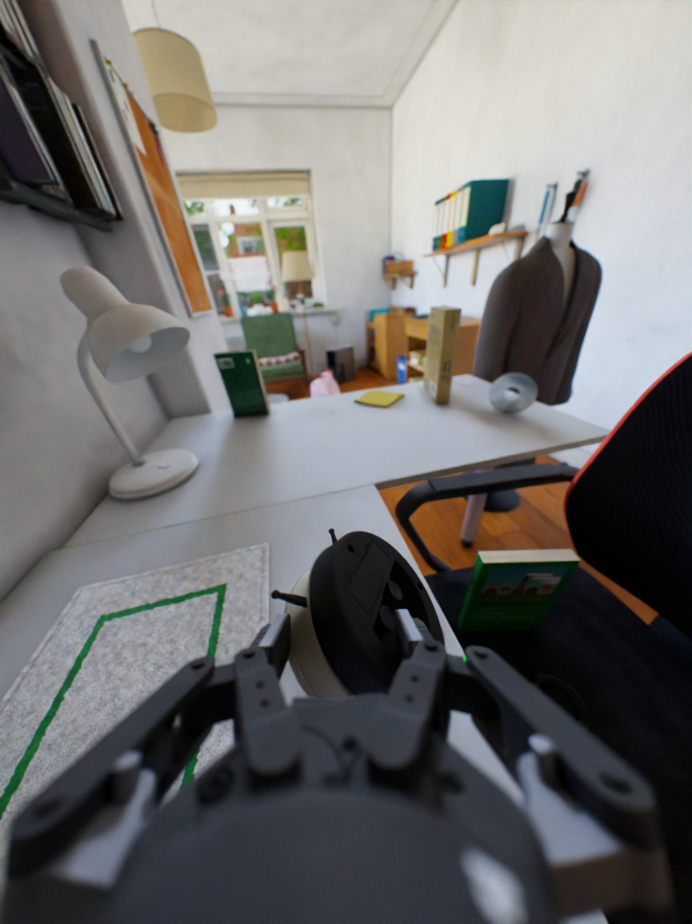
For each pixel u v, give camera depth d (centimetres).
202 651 30.6
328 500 51.9
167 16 181.8
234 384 86.3
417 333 253.4
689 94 100.1
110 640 32.4
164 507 54.0
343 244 347.4
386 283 365.8
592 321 145.2
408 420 79.9
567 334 97.6
